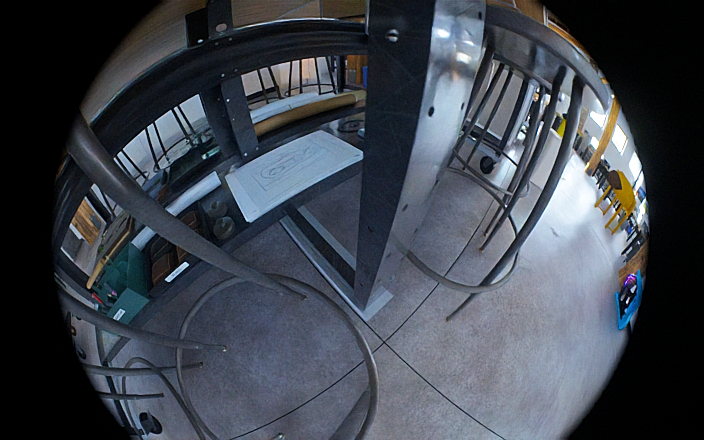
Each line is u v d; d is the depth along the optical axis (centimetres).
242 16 35.8
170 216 11.2
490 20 6.5
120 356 26.8
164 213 10.4
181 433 18.7
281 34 34.2
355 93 112.8
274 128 76.1
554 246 69.4
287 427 34.0
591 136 190.8
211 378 39.8
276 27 31.4
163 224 10.3
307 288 36.5
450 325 53.4
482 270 64.4
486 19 6.8
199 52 22.7
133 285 25.8
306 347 50.7
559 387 23.2
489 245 71.1
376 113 9.4
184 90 28.4
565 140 11.9
